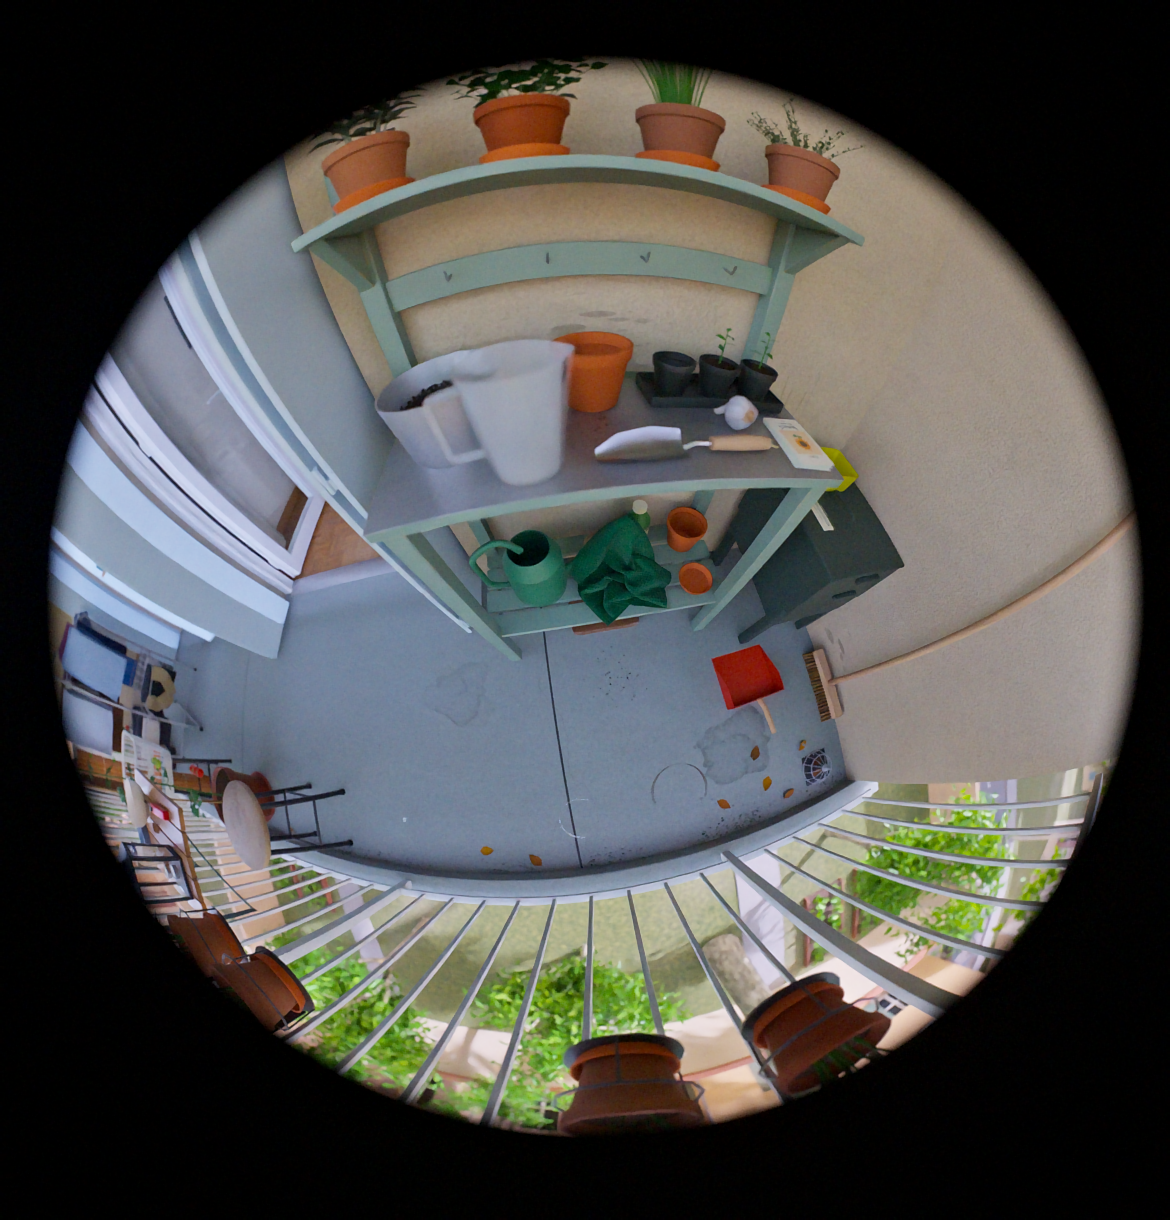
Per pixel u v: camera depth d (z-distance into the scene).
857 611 0.819
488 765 0.910
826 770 0.813
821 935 0.223
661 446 0.387
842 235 0.124
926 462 0.453
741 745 0.930
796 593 0.716
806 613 0.824
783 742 0.923
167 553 0.402
